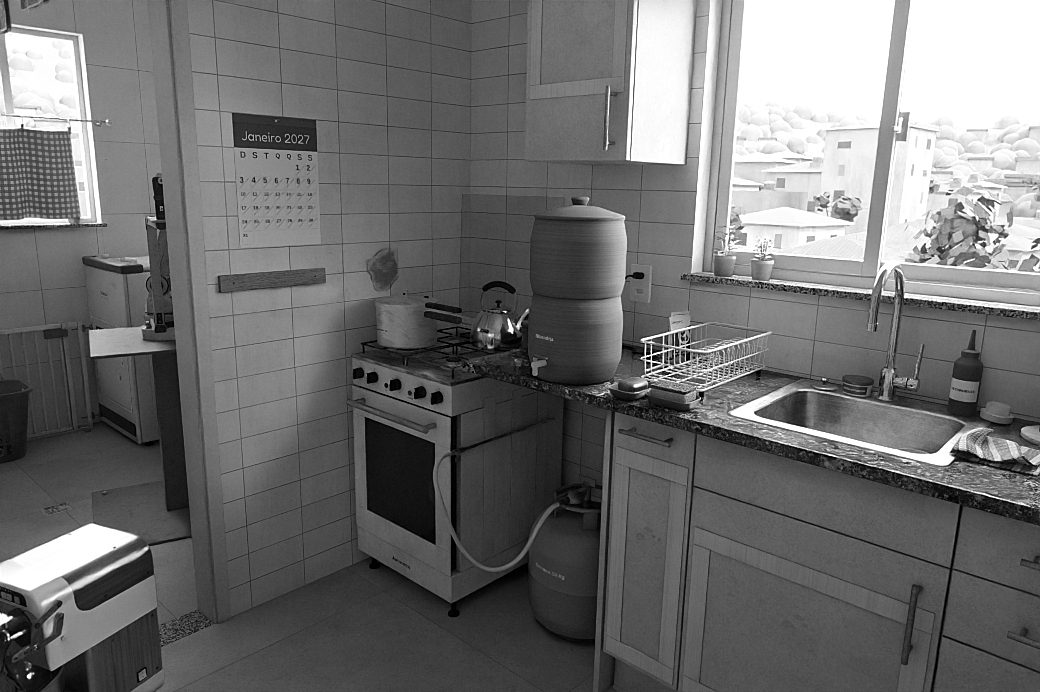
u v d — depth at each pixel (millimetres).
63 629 1715
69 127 3864
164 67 2013
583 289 1858
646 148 2047
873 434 1836
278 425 2405
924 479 1346
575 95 2068
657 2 1976
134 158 4173
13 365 3819
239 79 2129
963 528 1349
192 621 2360
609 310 1903
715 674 1767
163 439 3041
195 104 2049
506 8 2611
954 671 1395
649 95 2017
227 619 2369
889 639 1470
